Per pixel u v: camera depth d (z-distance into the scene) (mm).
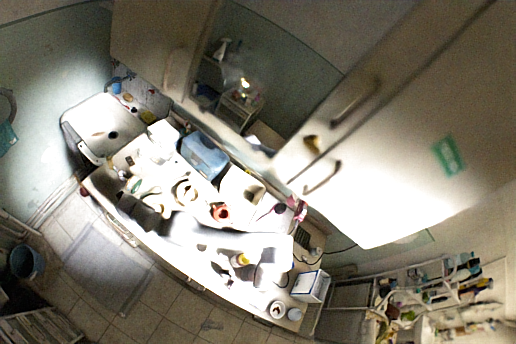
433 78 159
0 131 344
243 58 266
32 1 208
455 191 226
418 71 170
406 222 326
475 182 191
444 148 203
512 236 378
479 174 180
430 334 1182
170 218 387
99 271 1060
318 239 1023
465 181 204
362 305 1008
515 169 123
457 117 165
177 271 931
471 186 200
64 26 417
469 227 548
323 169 347
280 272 822
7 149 414
